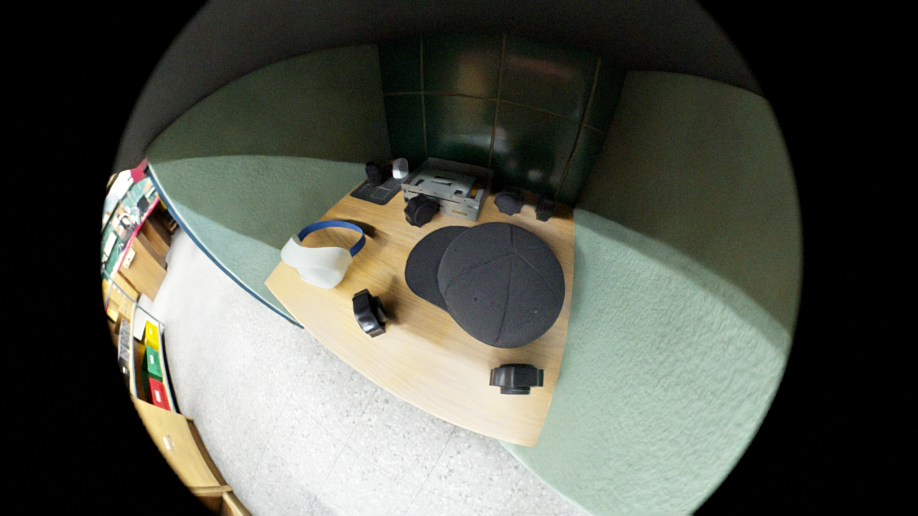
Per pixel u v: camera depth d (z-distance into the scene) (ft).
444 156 1.771
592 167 1.223
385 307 0.995
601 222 0.913
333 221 1.298
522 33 0.663
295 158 0.989
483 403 0.720
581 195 1.396
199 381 1.025
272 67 0.475
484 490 1.107
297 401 1.558
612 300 0.607
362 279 1.092
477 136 1.489
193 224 0.422
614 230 0.743
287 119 0.788
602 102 0.836
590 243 1.004
